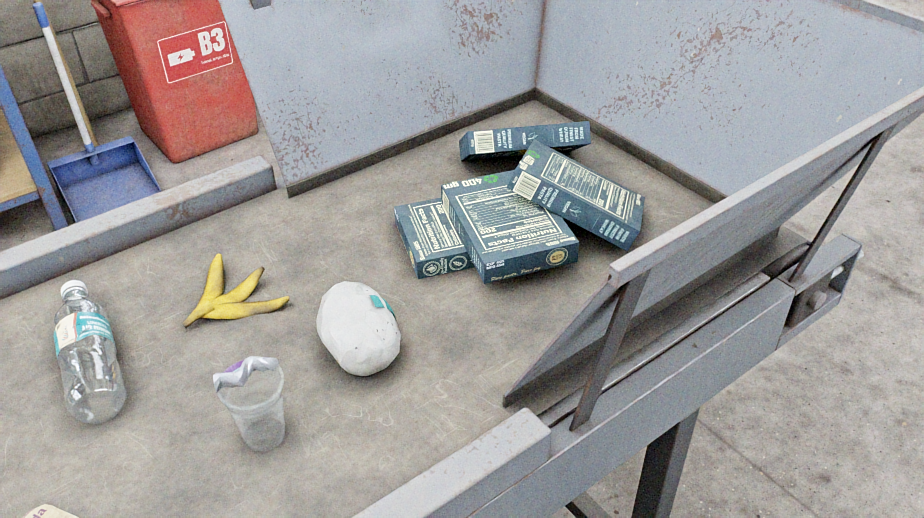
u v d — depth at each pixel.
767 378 2.014
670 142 1.282
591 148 1.361
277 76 1.214
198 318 1.039
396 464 0.874
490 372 0.975
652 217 1.210
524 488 0.887
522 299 1.074
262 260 1.143
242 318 1.052
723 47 1.219
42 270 1.107
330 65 1.258
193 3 2.517
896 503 1.734
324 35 1.246
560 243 1.059
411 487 0.803
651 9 1.310
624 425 0.971
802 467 1.809
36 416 0.930
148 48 2.504
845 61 1.092
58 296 1.089
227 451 0.889
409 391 0.953
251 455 0.885
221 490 0.851
